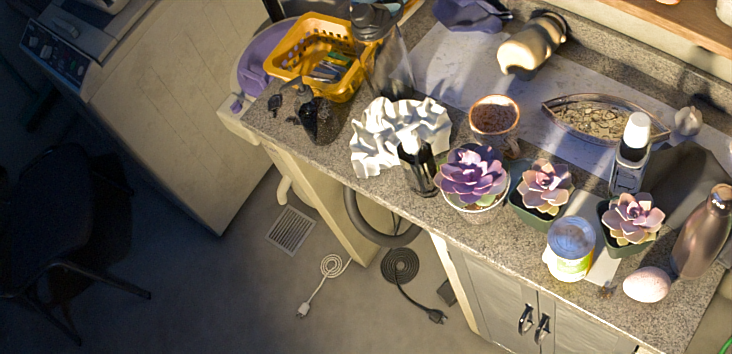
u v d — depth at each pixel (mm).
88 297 1859
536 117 1175
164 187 1628
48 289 1854
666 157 1108
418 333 1899
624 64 1233
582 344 1303
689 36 765
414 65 1210
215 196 1825
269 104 1165
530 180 1006
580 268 1013
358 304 1920
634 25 1142
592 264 1076
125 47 1161
